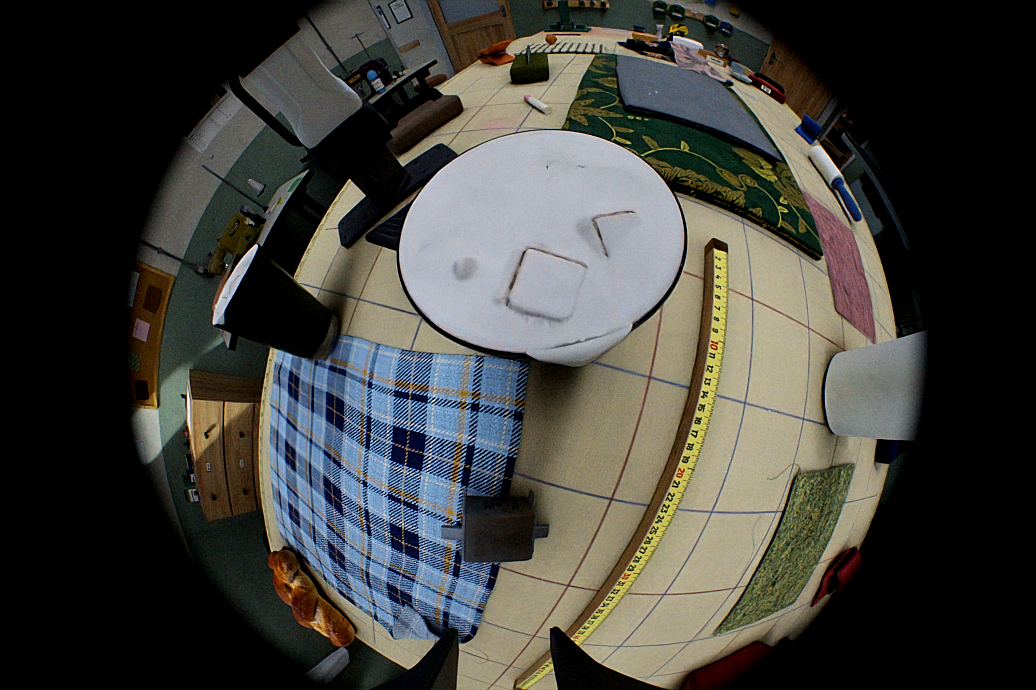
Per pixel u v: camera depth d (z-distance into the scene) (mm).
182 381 388
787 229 142
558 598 130
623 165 54
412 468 174
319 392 207
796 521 92
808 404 122
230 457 541
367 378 197
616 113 206
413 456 176
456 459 170
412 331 199
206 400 438
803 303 140
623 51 311
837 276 128
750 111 183
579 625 109
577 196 52
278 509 190
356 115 106
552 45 342
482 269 52
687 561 119
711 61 294
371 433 186
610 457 154
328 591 152
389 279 216
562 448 161
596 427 160
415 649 119
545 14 793
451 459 170
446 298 53
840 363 99
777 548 90
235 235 514
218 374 663
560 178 54
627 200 51
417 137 262
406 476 173
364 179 187
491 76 317
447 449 173
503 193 56
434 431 177
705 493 133
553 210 52
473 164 63
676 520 132
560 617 124
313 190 1063
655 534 120
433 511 163
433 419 178
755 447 130
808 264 144
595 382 167
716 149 176
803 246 141
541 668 90
